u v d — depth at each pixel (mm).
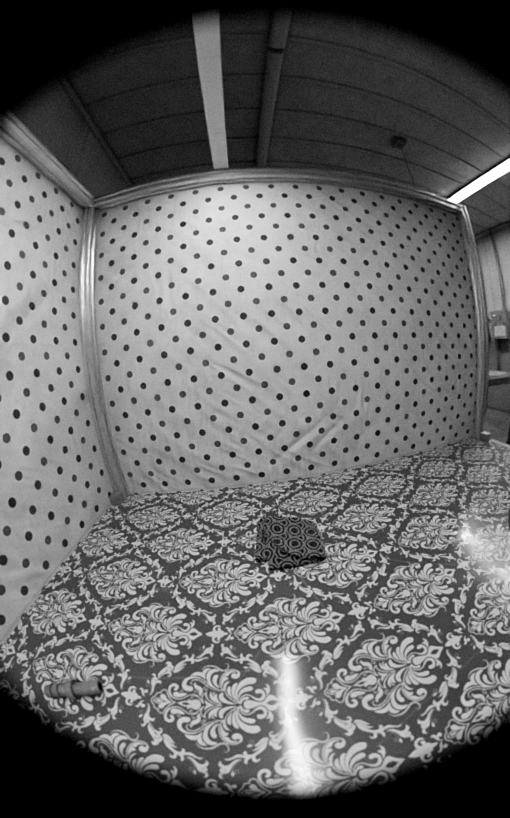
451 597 183
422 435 593
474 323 557
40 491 261
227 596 248
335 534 356
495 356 2769
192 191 413
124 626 180
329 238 473
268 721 90
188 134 1059
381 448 581
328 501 456
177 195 410
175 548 342
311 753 57
